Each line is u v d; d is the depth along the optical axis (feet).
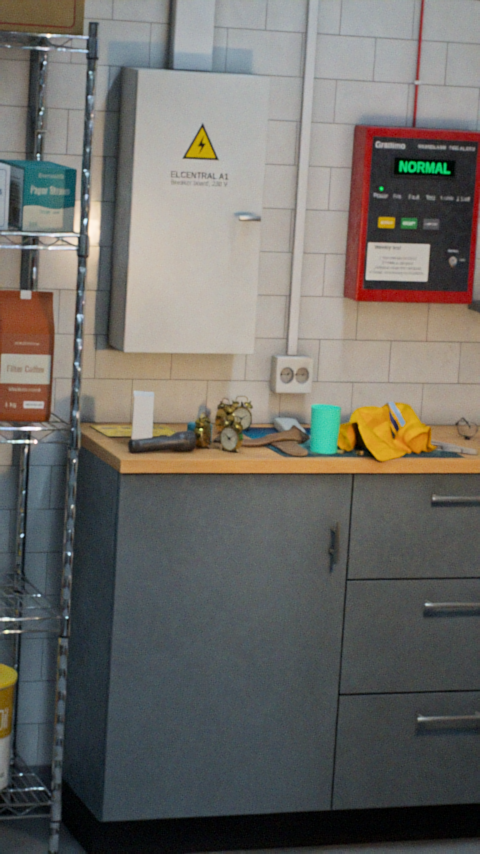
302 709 19.399
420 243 20.390
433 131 20.284
